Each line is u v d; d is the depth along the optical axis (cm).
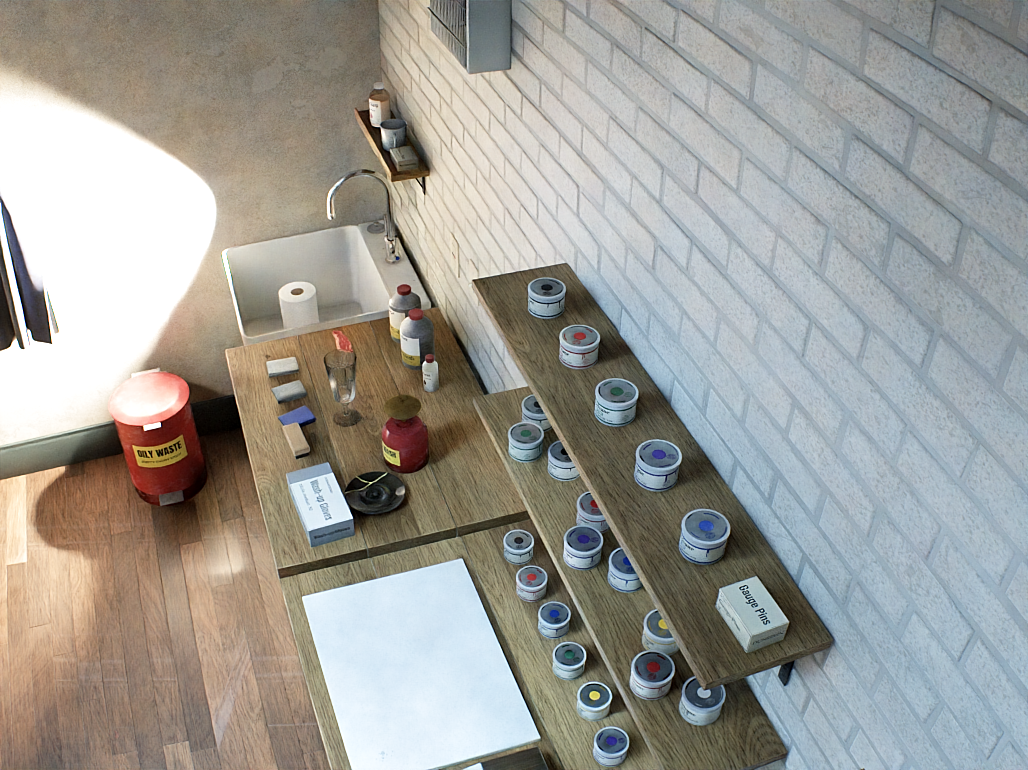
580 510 193.8
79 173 328.1
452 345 309.2
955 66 92.8
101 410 389.8
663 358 177.0
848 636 136.6
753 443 153.1
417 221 337.8
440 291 327.6
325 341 310.4
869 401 121.5
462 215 283.4
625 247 182.9
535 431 210.3
